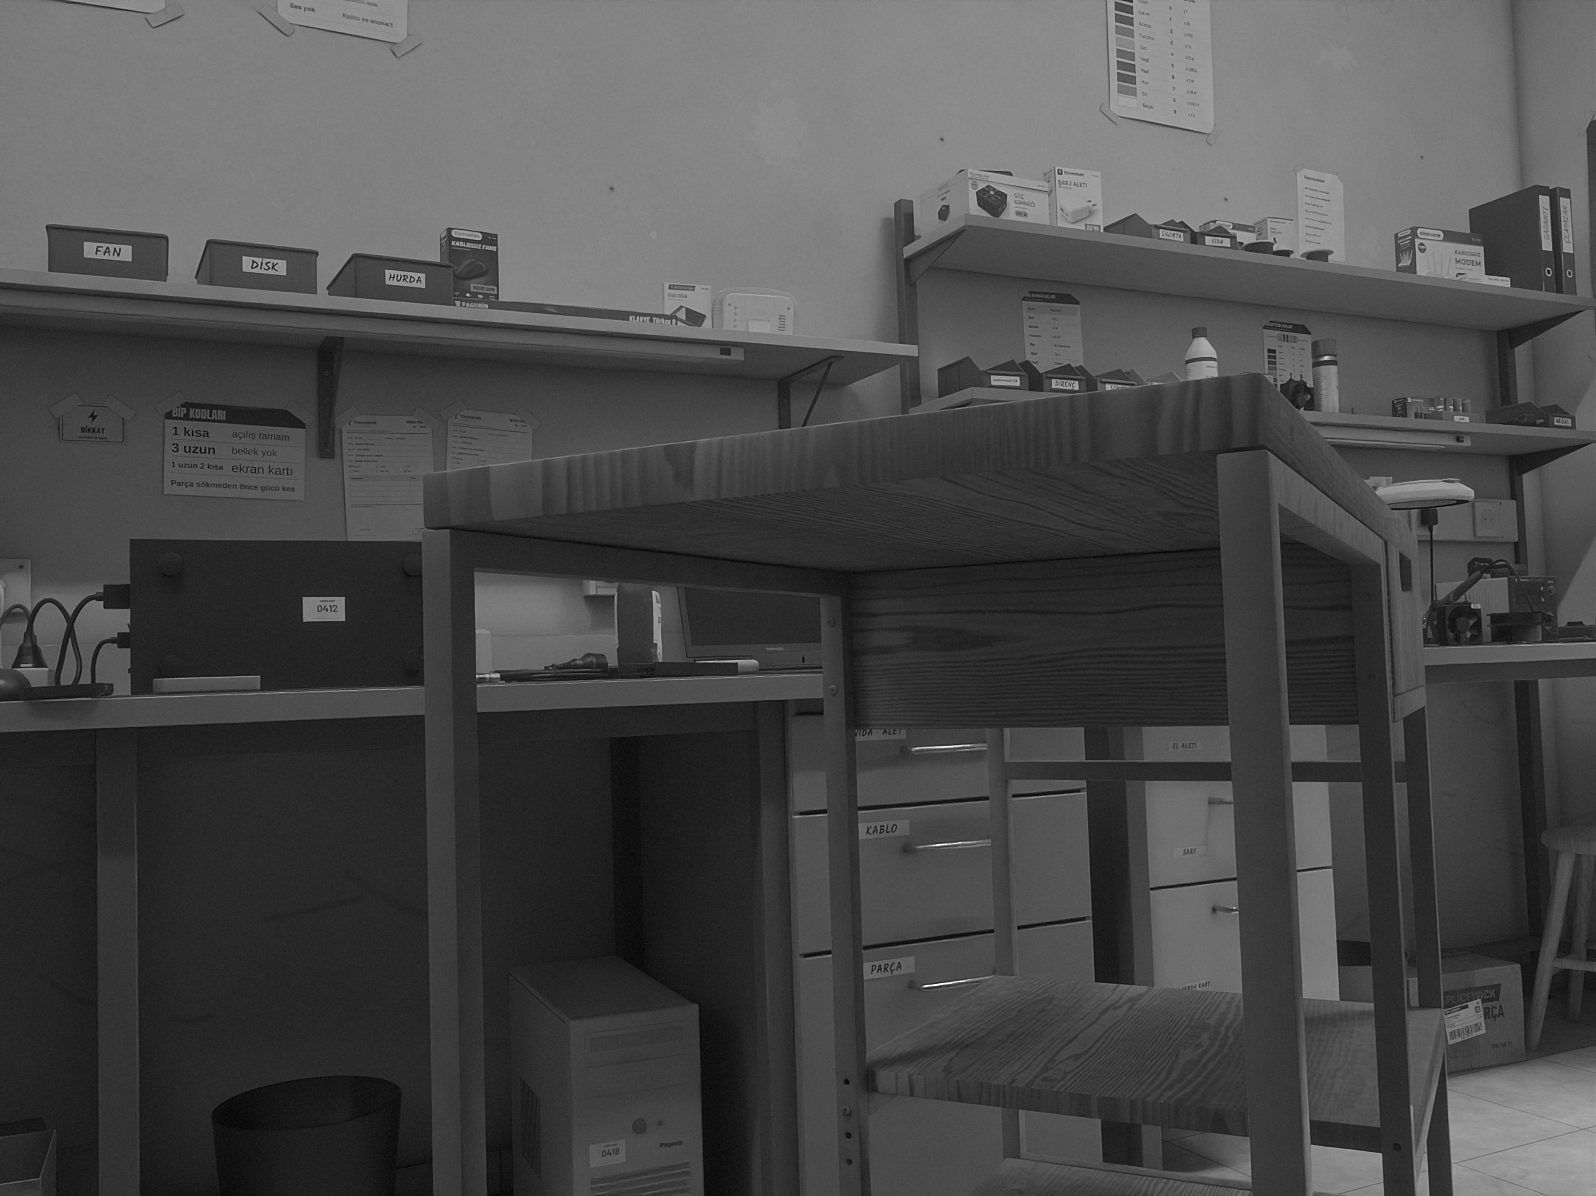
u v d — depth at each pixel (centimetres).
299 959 224.2
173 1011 215.7
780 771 189.9
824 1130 188.2
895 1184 192.4
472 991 84.9
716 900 212.6
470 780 85.8
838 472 73.3
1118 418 66.5
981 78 293.4
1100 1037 142.1
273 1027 221.8
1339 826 324.7
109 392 217.2
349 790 229.1
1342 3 342.0
